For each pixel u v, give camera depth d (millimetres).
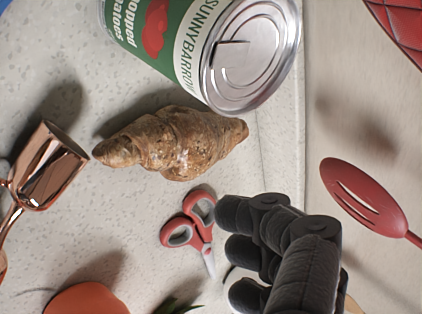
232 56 208
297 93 370
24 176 247
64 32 247
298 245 120
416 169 325
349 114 354
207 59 194
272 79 248
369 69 299
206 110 392
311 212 541
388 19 187
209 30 192
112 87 301
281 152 463
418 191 339
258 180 542
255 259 166
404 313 505
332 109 369
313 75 359
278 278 110
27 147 251
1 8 198
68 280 380
